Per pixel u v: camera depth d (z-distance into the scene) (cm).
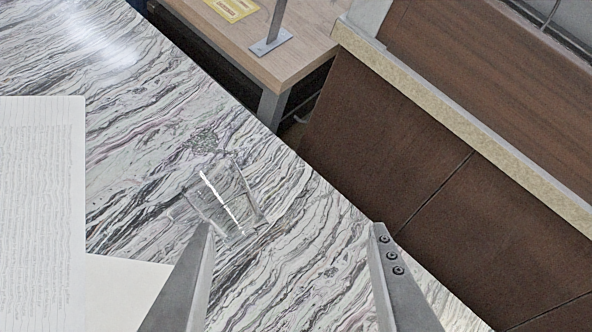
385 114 88.4
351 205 69.7
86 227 58.6
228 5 97.2
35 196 59.1
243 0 99.1
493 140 72.8
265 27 96.4
